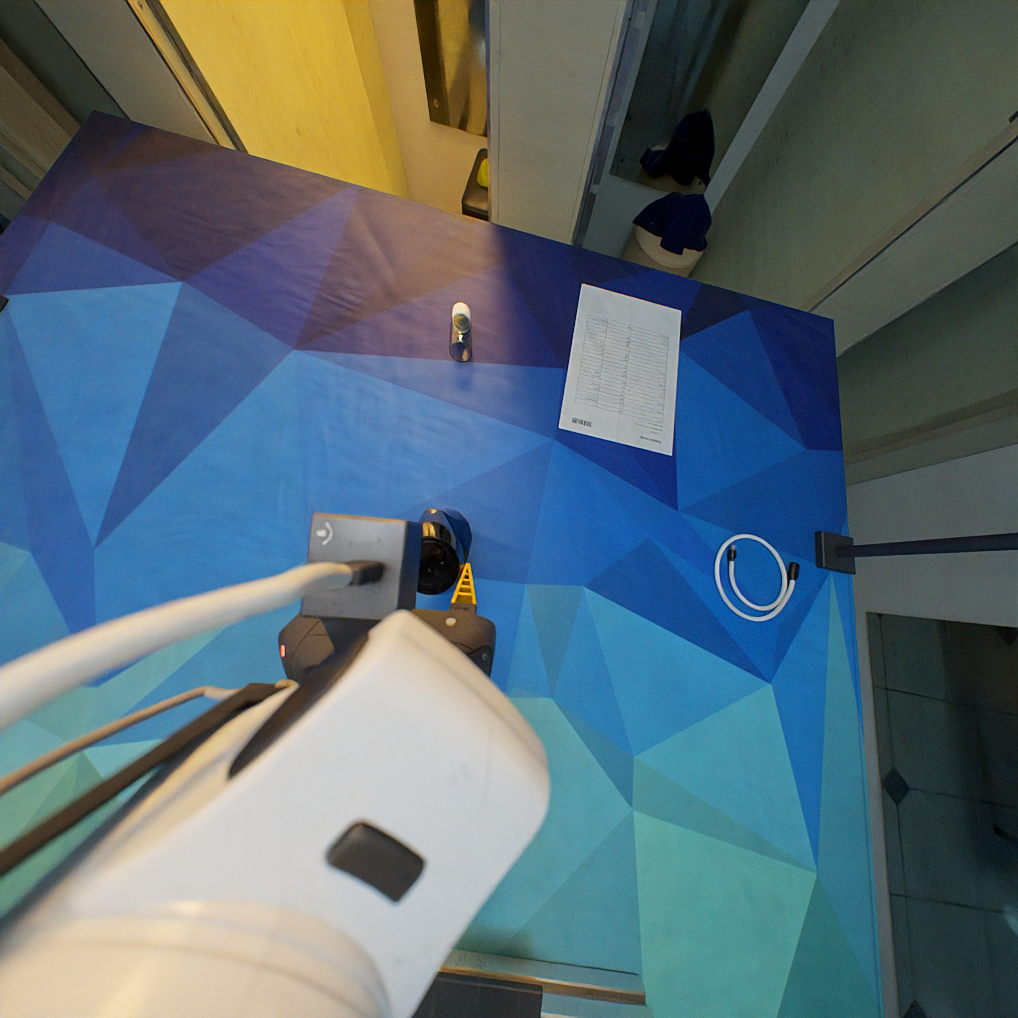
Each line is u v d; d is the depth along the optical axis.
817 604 0.423
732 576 0.411
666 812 0.350
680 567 0.413
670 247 1.104
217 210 0.453
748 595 0.415
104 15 0.418
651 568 0.409
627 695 0.372
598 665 0.375
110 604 0.335
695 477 0.444
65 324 0.394
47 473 0.355
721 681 0.387
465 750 0.057
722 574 0.417
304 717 0.051
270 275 0.440
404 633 0.060
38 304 0.395
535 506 0.409
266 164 0.480
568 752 0.352
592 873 0.330
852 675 0.407
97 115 0.466
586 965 0.313
